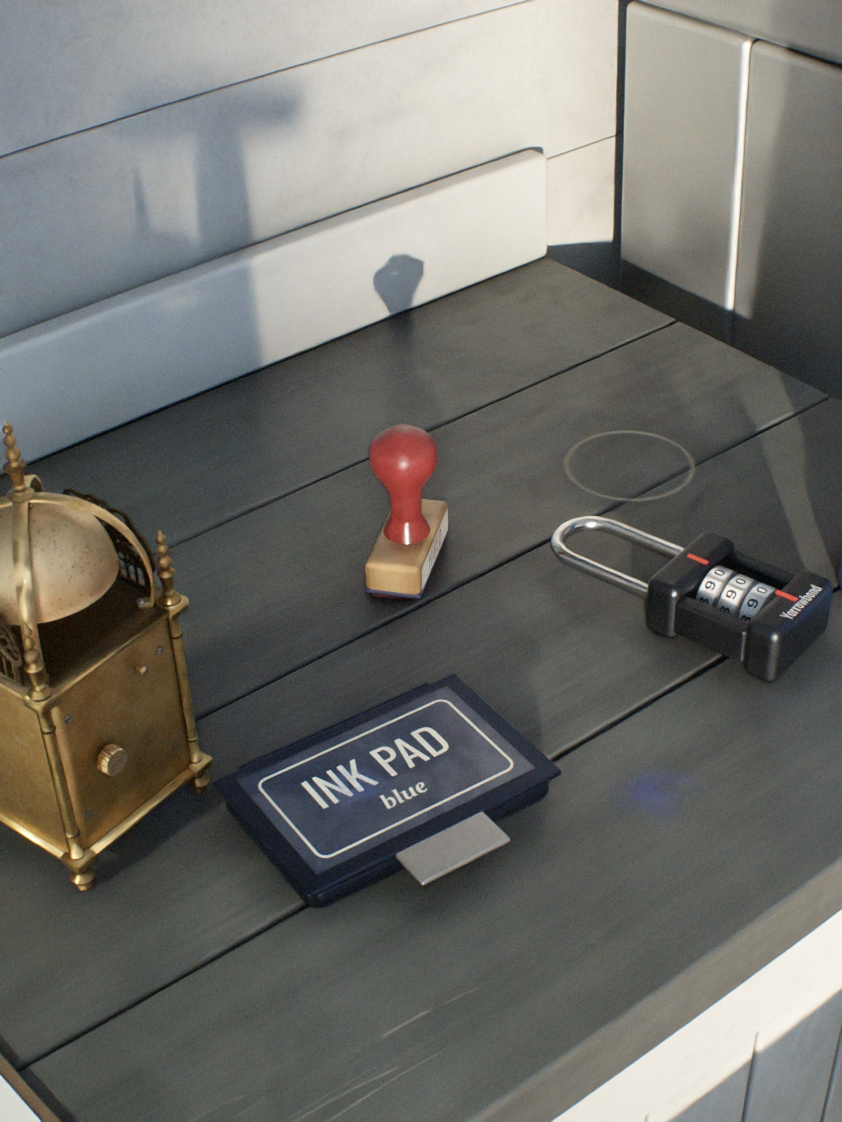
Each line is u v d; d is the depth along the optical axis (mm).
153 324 893
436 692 698
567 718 704
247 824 642
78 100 824
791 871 627
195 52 853
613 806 661
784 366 1000
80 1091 559
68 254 864
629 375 934
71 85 818
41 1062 570
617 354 953
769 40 908
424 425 899
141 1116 550
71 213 853
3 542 580
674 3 949
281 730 706
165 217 891
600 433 885
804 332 975
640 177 1034
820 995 728
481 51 973
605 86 1049
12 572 577
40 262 855
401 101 954
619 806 661
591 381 930
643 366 941
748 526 811
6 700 596
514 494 842
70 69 813
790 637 706
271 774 662
